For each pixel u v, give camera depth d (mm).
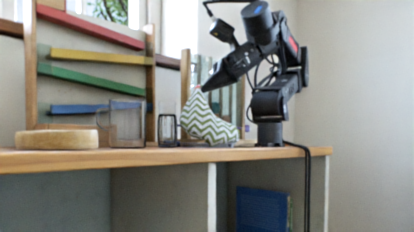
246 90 1345
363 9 1375
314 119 1540
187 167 675
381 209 1345
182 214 690
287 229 1002
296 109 1605
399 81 1287
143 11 1259
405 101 1274
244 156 684
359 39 1389
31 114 658
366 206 1386
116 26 807
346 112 1435
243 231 1120
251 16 679
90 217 865
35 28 654
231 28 714
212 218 645
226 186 1236
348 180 1436
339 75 1452
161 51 1298
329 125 1490
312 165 996
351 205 1430
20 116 767
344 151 1445
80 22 713
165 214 731
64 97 725
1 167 377
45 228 787
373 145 1360
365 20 1370
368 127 1372
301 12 1573
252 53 720
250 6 707
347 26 1423
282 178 1071
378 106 1343
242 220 1122
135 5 1251
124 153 487
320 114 1519
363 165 1390
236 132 695
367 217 1384
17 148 484
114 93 809
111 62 780
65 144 464
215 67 745
